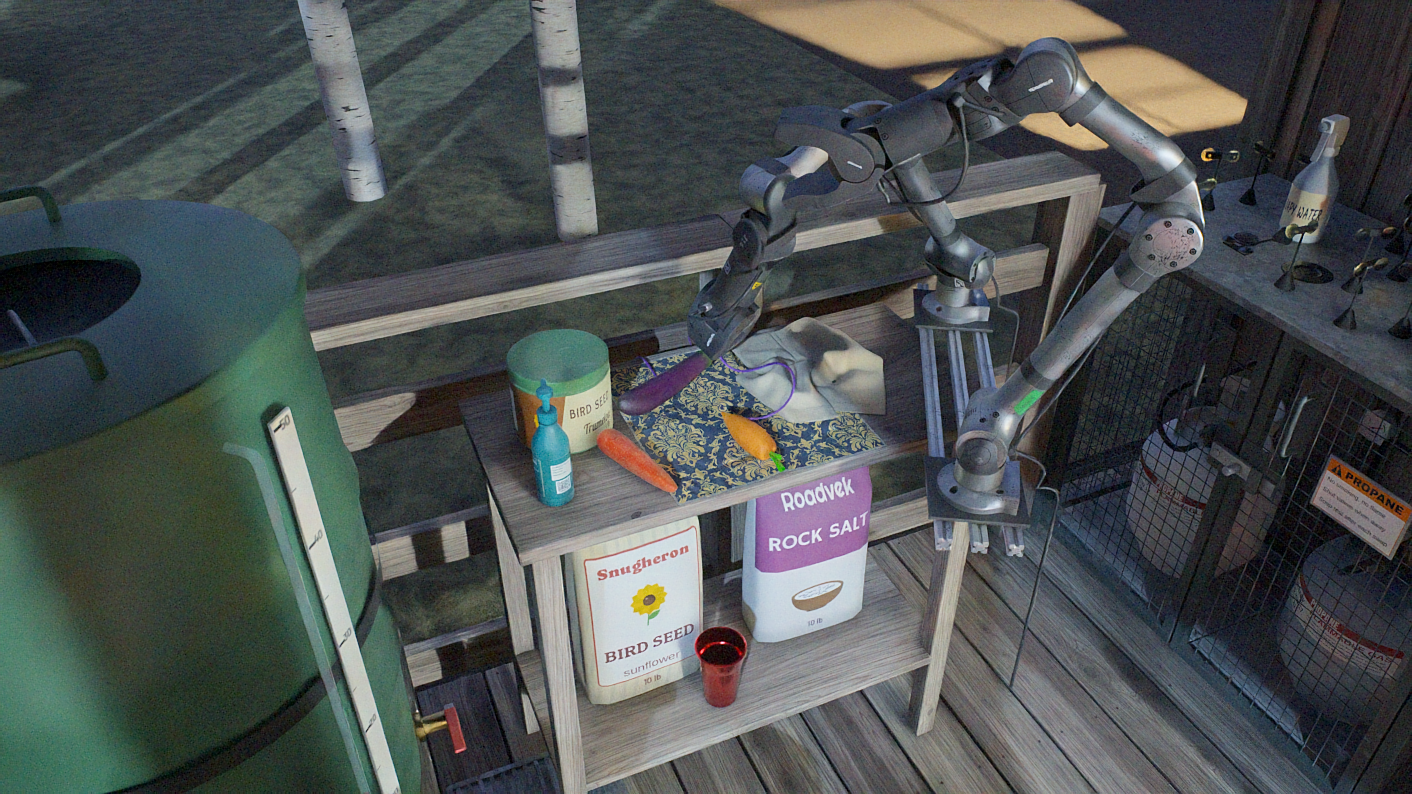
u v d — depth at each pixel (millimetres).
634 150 4759
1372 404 2157
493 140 4883
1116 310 1167
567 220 3895
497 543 1754
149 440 913
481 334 3377
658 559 1685
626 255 1691
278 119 5163
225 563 1012
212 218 1201
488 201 4282
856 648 1923
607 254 1694
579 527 1375
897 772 1969
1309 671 1998
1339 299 1774
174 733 1045
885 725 2071
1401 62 1938
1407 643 1844
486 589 2404
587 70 5809
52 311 1140
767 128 4995
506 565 1788
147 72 5868
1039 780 1951
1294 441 1774
